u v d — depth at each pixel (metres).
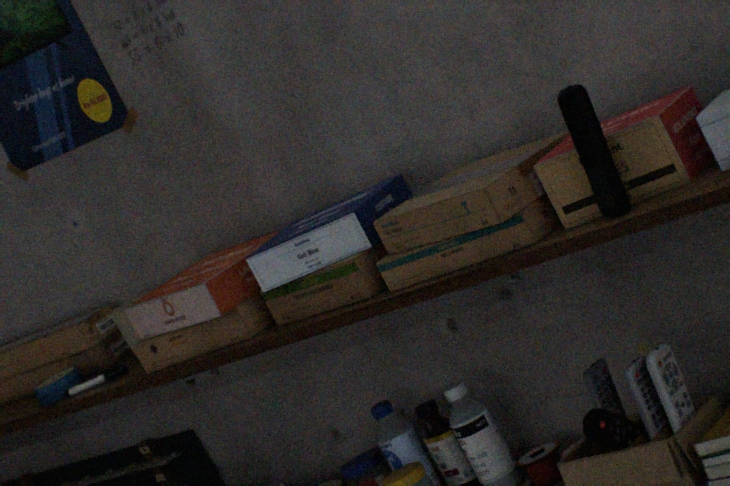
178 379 3.150
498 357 3.035
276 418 3.407
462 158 2.909
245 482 3.532
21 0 3.341
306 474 3.422
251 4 3.030
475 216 2.637
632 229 2.484
